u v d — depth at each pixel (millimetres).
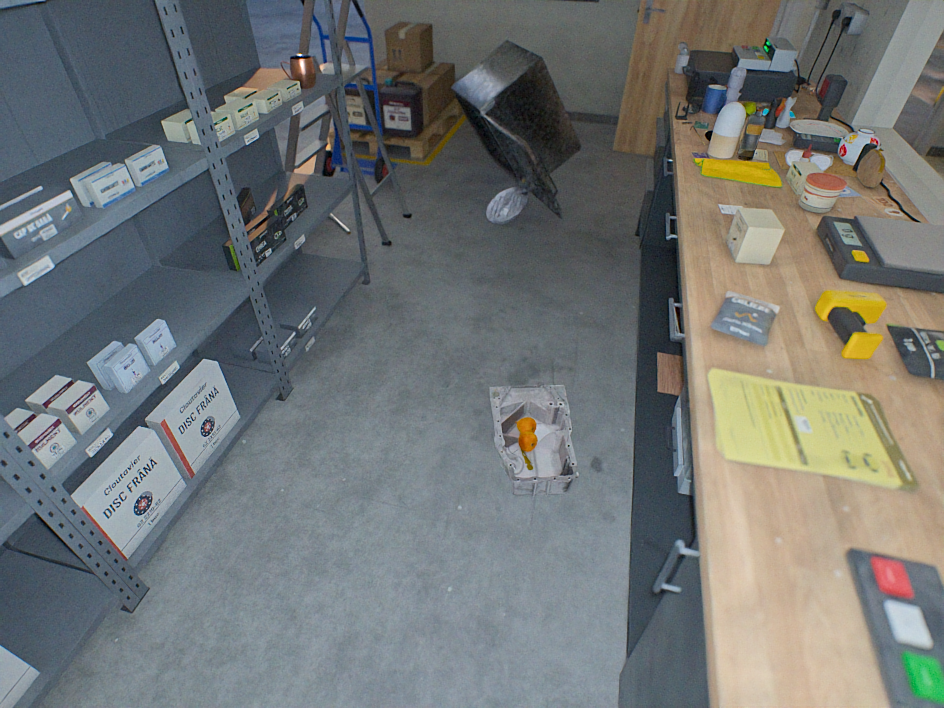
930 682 611
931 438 926
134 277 1896
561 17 4493
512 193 3495
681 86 2544
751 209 1356
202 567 1706
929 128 4386
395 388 2323
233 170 2306
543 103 3442
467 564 1728
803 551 764
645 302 2493
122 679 1464
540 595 1656
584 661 1517
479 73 3548
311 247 3203
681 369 2147
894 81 2047
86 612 1481
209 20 2026
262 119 1820
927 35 1937
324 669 1491
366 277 2884
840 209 1587
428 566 1720
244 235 1803
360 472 1990
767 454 889
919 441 920
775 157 1888
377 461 2029
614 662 1516
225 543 1769
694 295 1239
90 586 1535
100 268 1756
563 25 4526
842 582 730
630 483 1972
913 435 930
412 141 4154
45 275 1581
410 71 4542
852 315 1107
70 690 1443
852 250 1308
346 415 2201
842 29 2265
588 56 4628
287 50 6892
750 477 858
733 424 938
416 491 1932
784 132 2084
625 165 4224
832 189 1508
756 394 995
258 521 1831
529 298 2845
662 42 3851
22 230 1135
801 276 1308
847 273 1277
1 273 1094
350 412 2214
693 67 2439
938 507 822
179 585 1661
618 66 4620
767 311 1148
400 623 1587
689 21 3722
